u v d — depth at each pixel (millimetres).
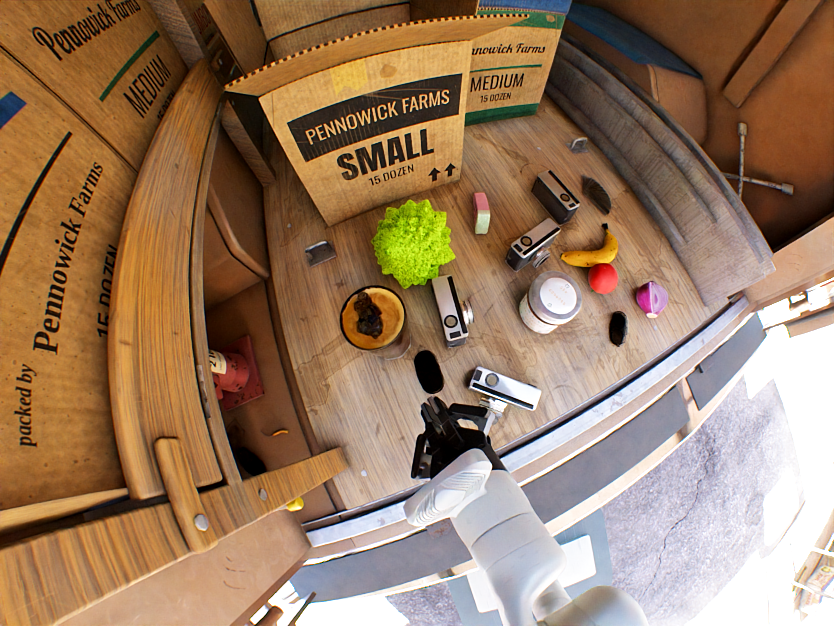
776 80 334
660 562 872
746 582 813
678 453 1018
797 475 1024
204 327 212
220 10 116
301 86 256
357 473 437
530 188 631
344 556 456
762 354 1212
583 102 658
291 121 297
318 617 687
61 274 63
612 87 542
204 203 247
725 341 683
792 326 597
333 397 468
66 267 67
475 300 541
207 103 243
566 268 581
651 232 641
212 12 102
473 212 595
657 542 901
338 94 298
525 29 426
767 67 324
